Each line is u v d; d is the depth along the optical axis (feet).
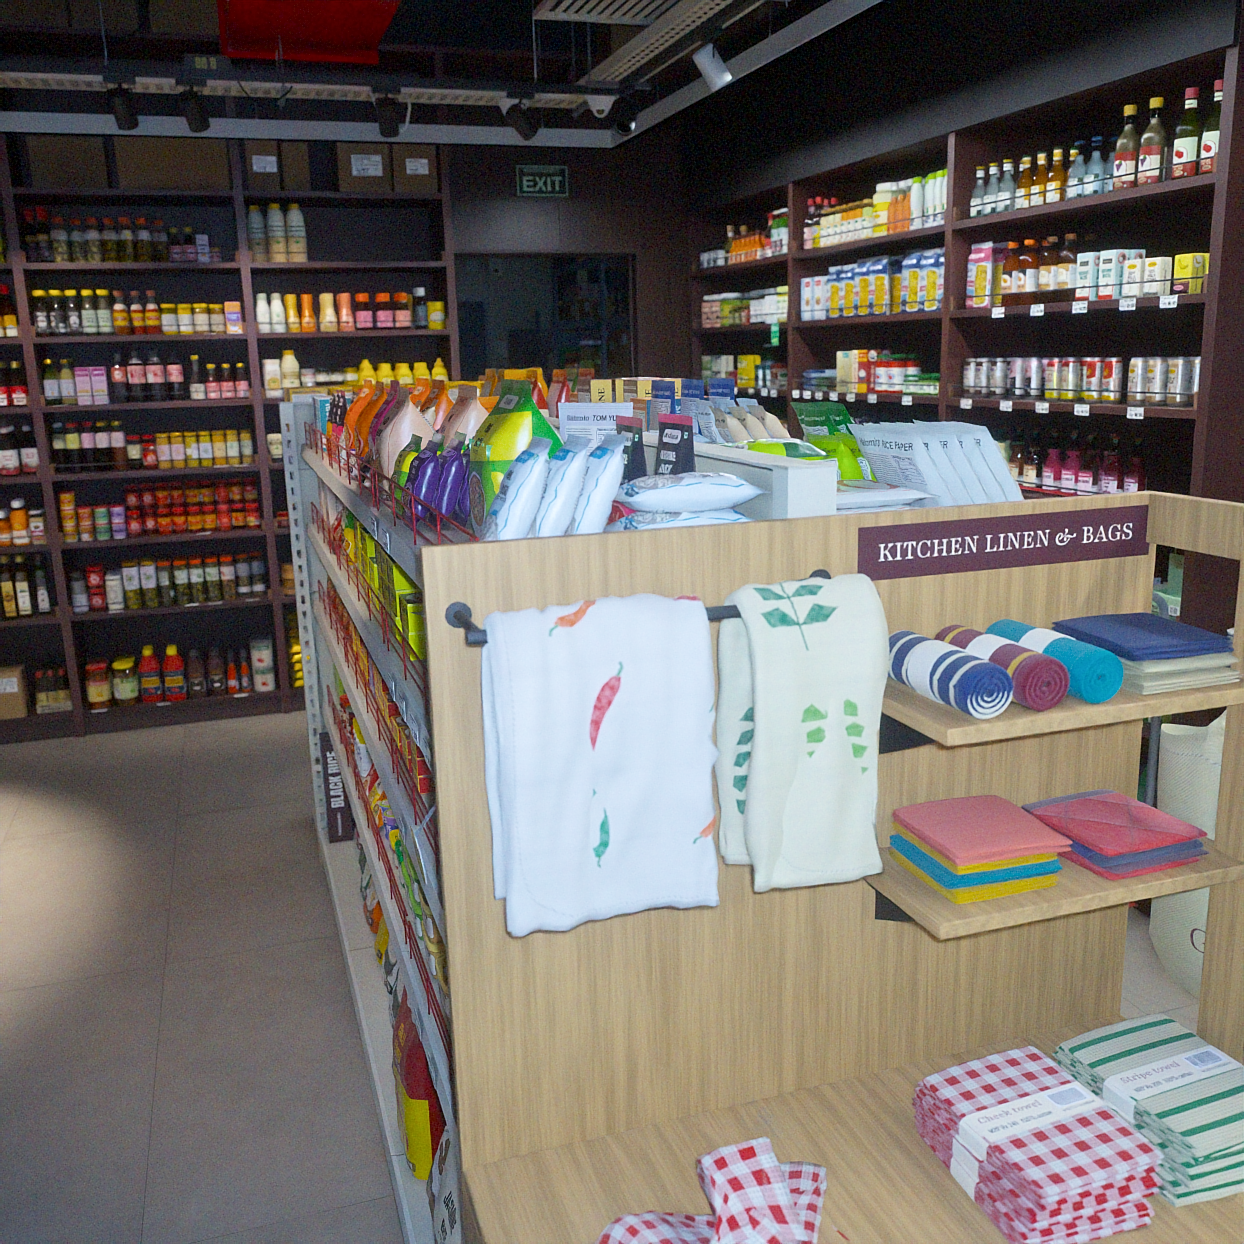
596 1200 4.167
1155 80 10.838
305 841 13.985
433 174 18.153
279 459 18.357
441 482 5.854
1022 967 4.999
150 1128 8.817
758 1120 4.574
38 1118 8.968
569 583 4.012
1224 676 4.259
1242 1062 4.522
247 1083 9.332
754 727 3.811
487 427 5.326
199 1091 9.246
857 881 4.640
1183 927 4.855
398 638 7.084
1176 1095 4.256
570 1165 4.350
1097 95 11.438
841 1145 4.418
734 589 4.210
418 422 6.850
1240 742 4.377
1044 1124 4.117
